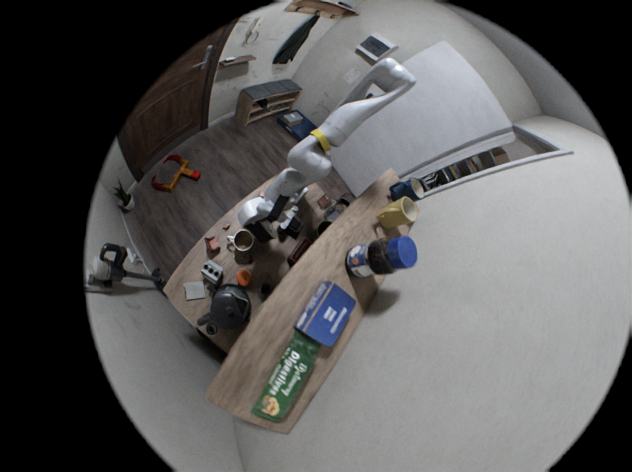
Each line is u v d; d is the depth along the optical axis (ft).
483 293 0.851
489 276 0.890
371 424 0.685
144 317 1.146
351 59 2.938
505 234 0.976
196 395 1.151
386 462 0.446
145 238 2.134
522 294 0.646
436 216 1.858
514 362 0.473
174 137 2.020
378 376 0.931
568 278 0.433
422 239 1.725
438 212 1.892
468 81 1.982
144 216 2.032
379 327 1.255
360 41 2.131
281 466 0.572
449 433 0.432
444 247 1.396
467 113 2.789
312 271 1.232
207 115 2.625
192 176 3.078
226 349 1.747
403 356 0.935
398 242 1.024
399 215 1.510
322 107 5.122
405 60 2.494
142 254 2.055
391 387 0.818
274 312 1.023
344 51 2.640
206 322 1.219
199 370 1.761
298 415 0.957
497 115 2.281
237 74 1.915
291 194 1.316
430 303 1.097
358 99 1.032
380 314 1.356
